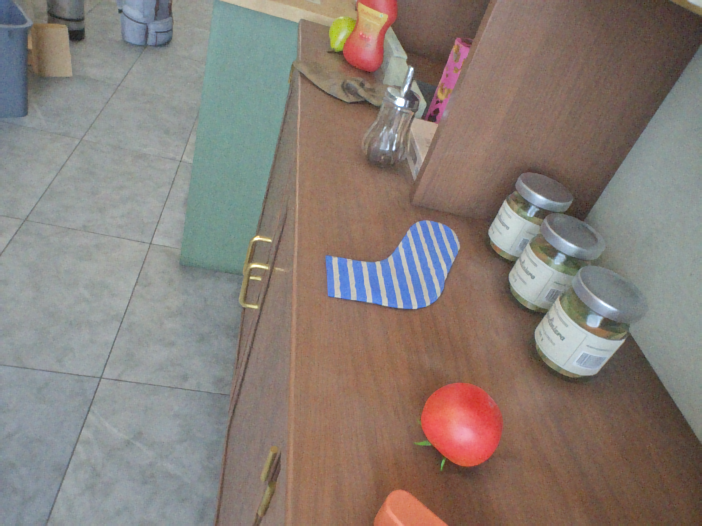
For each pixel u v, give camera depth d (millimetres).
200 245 1859
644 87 688
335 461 428
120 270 1806
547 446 501
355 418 465
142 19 3159
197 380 1558
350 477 421
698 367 580
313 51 1176
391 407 485
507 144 727
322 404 467
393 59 1099
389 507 374
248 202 1763
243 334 1431
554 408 541
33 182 2027
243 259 1904
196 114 2792
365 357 523
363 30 1125
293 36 1457
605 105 700
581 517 452
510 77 672
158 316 1699
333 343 525
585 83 681
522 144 728
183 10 3956
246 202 1763
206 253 1880
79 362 1499
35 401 1379
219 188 1727
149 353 1584
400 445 457
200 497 1307
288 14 1412
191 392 1522
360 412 471
